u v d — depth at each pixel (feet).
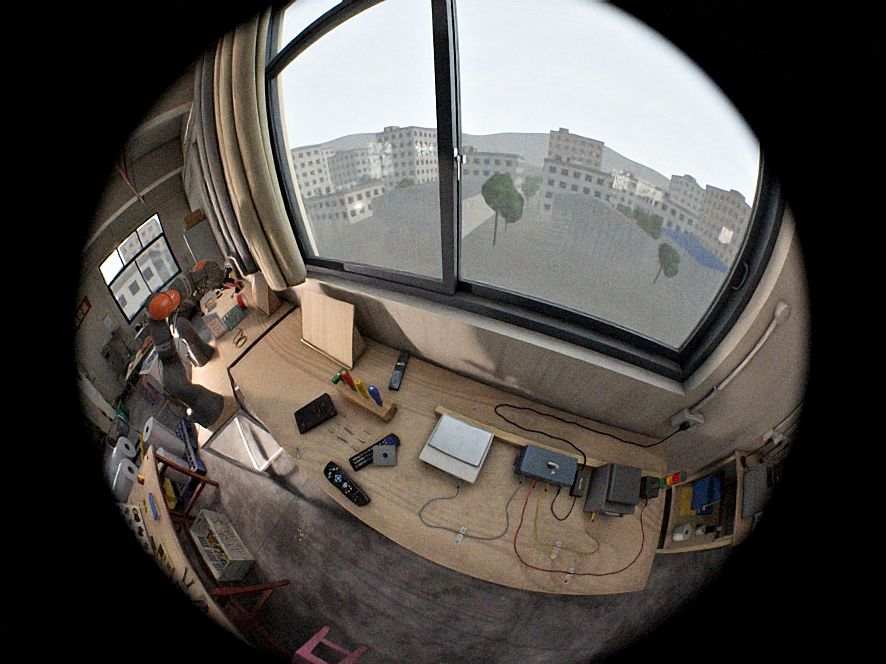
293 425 2.379
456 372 3.112
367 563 2.508
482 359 2.626
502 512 1.672
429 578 2.344
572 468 1.725
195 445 3.438
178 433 3.208
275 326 3.933
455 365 2.997
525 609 1.526
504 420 2.466
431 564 2.594
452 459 1.983
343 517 3.244
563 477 1.674
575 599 1.385
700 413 1.264
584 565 1.001
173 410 4.125
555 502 1.657
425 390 2.832
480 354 2.579
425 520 1.653
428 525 1.604
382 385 2.898
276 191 1.977
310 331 3.388
